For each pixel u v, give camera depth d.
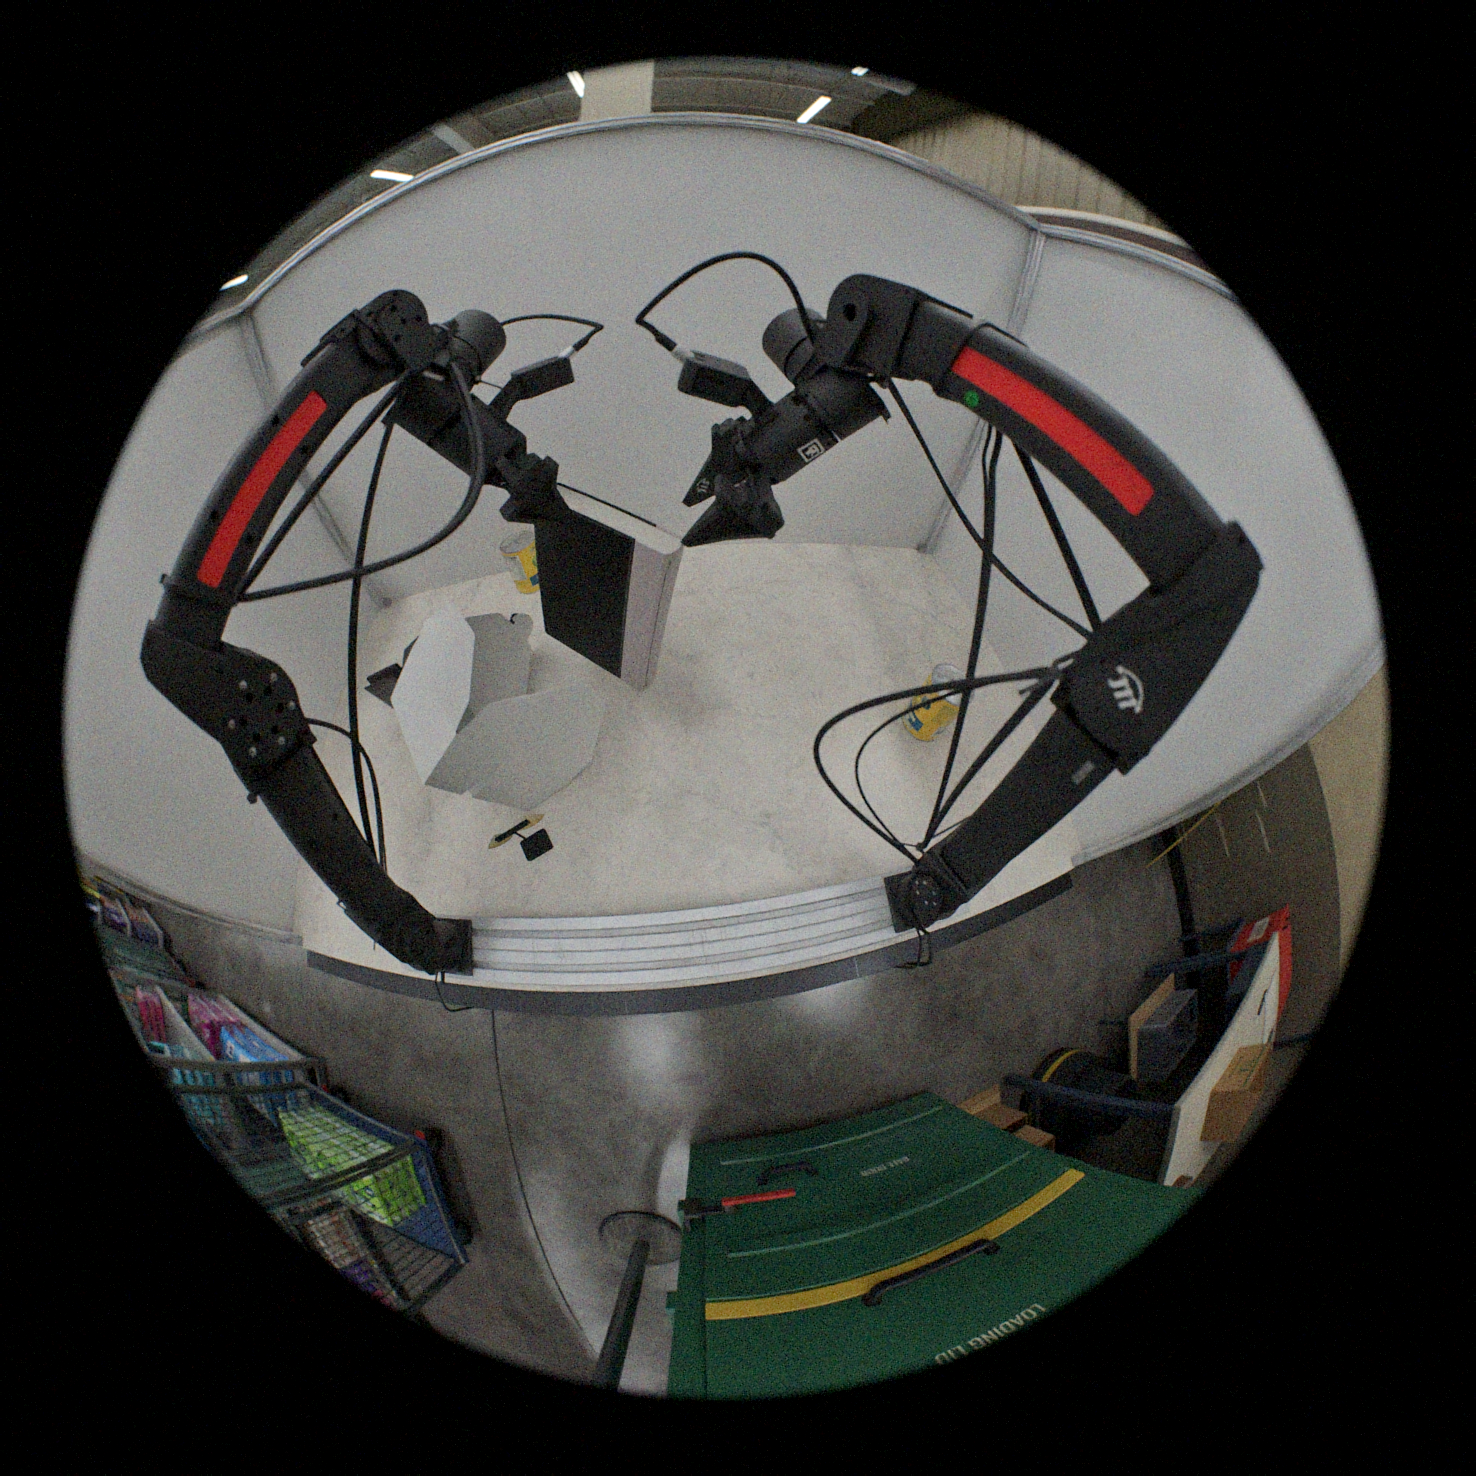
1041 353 0.309
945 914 0.340
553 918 0.383
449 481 0.517
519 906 0.420
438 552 0.638
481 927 0.367
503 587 0.708
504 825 0.471
